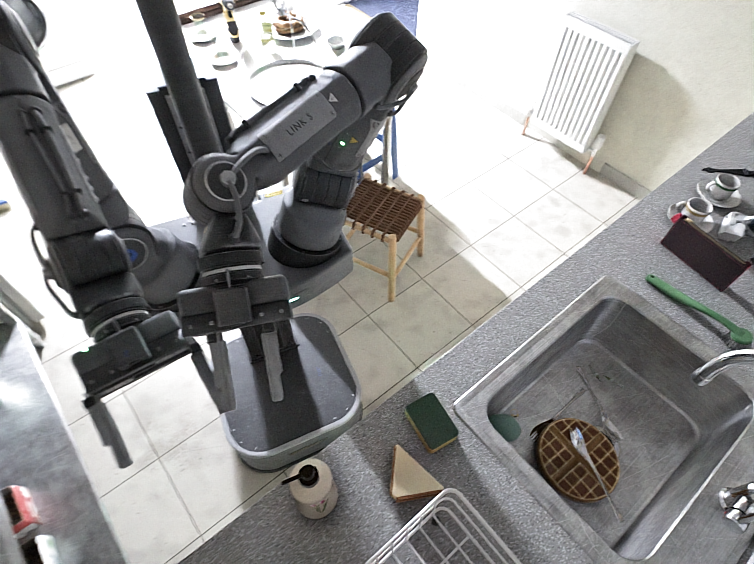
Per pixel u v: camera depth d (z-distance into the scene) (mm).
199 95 794
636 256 1175
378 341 2041
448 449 889
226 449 1761
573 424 1056
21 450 1550
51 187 536
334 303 2151
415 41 620
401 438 899
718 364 705
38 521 1416
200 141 850
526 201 2562
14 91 552
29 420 1609
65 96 3037
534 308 1079
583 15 2275
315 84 567
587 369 1179
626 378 1167
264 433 1548
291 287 998
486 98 3067
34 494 1473
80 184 561
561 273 1139
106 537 1409
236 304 465
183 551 1565
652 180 2483
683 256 1160
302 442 1543
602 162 2659
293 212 960
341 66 577
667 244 1185
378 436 901
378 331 2070
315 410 1597
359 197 1997
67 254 520
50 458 1537
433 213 2495
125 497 1658
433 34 3156
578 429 1034
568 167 2733
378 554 677
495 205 2539
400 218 1936
